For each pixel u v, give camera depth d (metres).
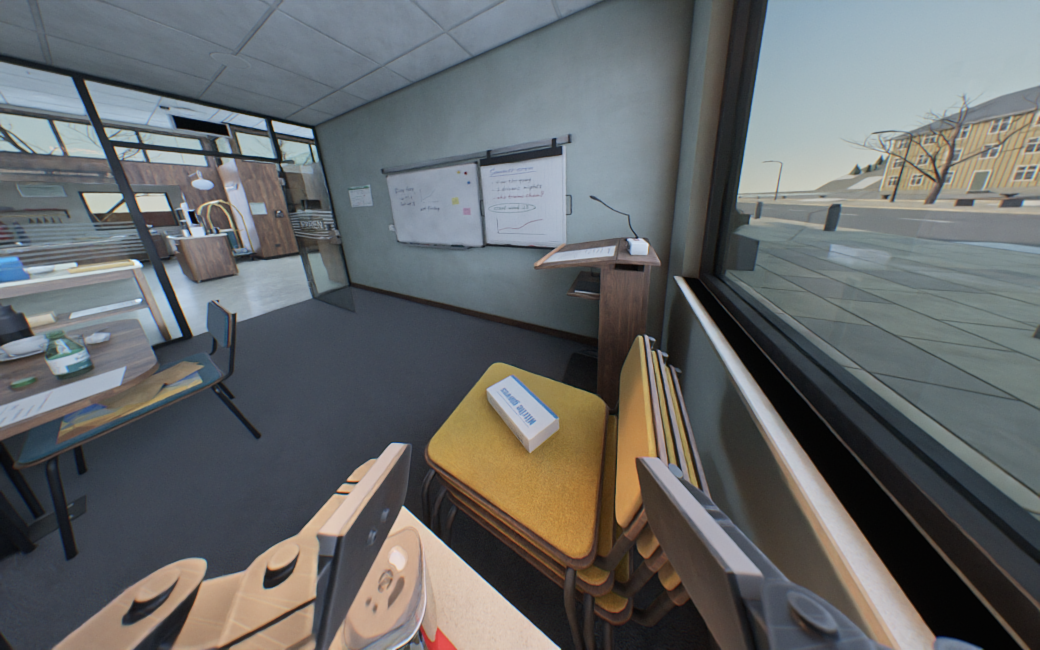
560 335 1.777
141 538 0.769
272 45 1.412
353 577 0.054
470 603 0.217
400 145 2.157
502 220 1.739
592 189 1.441
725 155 0.839
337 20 1.249
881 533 0.241
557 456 0.568
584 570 0.415
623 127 1.291
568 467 0.544
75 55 1.419
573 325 1.717
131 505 0.859
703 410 0.695
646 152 1.266
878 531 0.242
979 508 0.228
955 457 0.272
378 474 0.069
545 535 0.435
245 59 1.527
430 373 1.468
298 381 1.452
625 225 1.398
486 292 2.057
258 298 2.925
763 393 0.414
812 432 0.344
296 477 0.925
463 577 0.232
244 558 0.713
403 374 1.470
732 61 0.779
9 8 1.093
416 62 1.643
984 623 0.189
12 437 1.158
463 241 2.033
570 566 0.407
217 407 1.283
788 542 0.340
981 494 0.239
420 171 2.088
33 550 0.752
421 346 1.757
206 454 1.031
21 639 0.591
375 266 2.829
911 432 0.301
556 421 0.622
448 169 1.933
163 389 0.951
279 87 1.885
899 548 0.230
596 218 1.469
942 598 0.201
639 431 0.389
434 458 0.577
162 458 1.023
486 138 1.713
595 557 0.414
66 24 1.195
